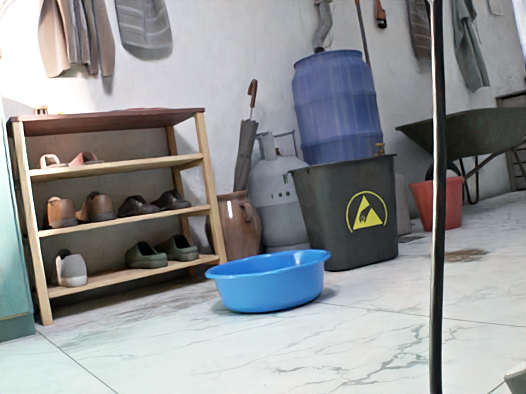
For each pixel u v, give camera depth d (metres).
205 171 1.928
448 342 0.858
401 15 3.249
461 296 1.139
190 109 1.905
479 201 3.503
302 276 1.285
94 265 1.953
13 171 1.775
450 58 3.534
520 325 0.869
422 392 0.680
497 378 0.676
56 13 1.887
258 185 2.200
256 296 1.272
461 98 3.561
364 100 2.295
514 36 4.187
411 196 3.110
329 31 2.836
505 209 2.733
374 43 3.056
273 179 2.162
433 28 0.356
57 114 1.616
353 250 1.711
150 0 2.148
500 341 0.813
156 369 0.970
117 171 1.940
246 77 2.465
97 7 1.941
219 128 2.346
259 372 0.872
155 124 2.054
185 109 1.893
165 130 2.169
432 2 0.360
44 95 1.901
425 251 1.833
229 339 1.108
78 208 1.939
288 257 1.562
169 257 1.974
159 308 1.567
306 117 2.350
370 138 2.292
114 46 1.965
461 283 1.261
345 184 1.699
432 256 0.336
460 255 1.633
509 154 3.816
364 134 2.271
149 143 2.137
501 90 3.928
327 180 1.677
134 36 2.042
